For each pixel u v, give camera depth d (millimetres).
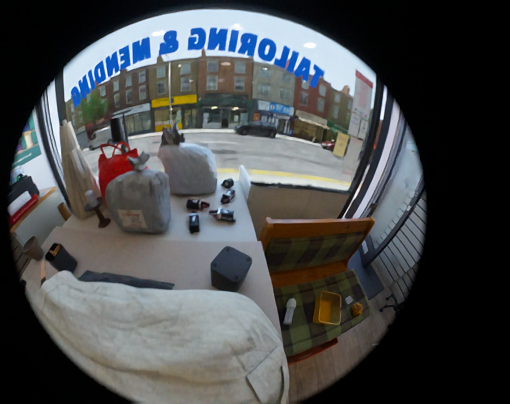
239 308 194
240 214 654
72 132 383
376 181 1144
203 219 621
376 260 1027
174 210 670
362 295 448
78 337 88
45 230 462
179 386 73
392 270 711
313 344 339
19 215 247
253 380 89
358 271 1031
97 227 544
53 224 540
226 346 113
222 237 538
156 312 160
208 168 683
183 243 471
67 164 422
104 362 73
